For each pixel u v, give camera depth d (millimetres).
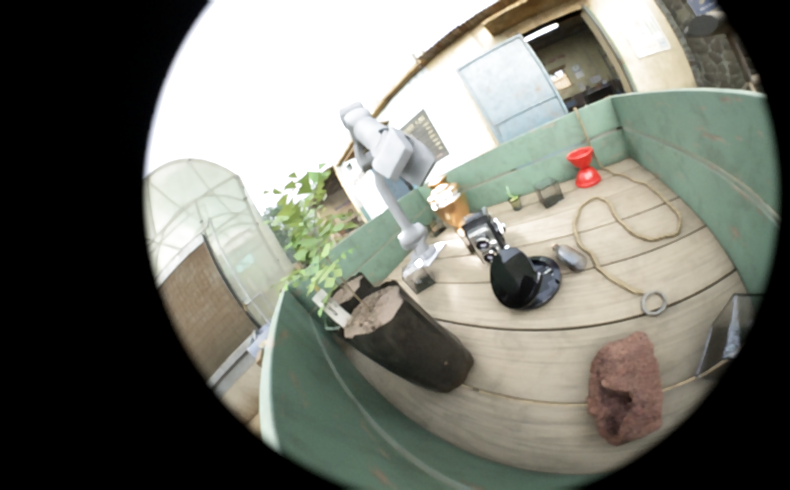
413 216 992
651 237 221
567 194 596
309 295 446
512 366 192
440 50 2364
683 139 160
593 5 1091
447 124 2948
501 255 349
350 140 4113
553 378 141
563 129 612
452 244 737
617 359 89
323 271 156
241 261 770
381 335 147
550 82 1925
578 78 4216
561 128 614
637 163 456
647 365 54
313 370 97
